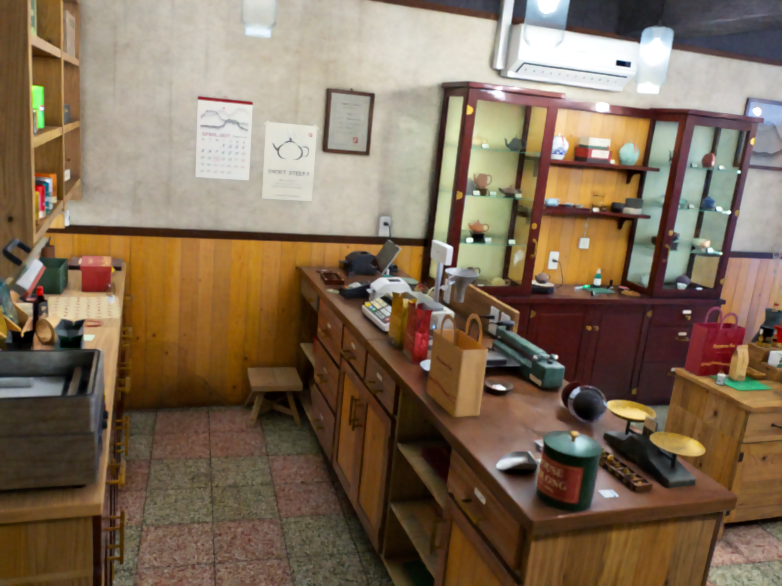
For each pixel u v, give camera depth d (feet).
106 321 9.387
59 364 6.074
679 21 13.148
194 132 12.678
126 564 9.083
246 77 12.725
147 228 12.798
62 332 6.786
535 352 8.731
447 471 7.934
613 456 6.727
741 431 10.533
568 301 14.645
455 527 7.013
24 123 6.599
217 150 12.872
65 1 11.249
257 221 13.466
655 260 15.444
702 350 11.377
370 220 14.209
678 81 15.739
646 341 15.709
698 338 11.466
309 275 13.217
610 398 15.783
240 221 13.361
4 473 5.140
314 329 14.258
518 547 5.847
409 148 14.084
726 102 16.313
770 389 11.162
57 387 5.833
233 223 13.327
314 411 12.593
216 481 11.294
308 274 13.291
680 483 6.369
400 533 9.154
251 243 13.501
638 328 15.531
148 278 13.040
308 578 9.166
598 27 14.739
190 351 13.656
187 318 13.470
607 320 15.194
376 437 9.376
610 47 14.199
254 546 9.721
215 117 12.713
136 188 12.603
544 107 13.483
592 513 5.791
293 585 9.002
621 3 14.759
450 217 13.591
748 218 17.433
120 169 12.435
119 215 12.627
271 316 14.010
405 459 8.883
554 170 15.182
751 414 10.410
